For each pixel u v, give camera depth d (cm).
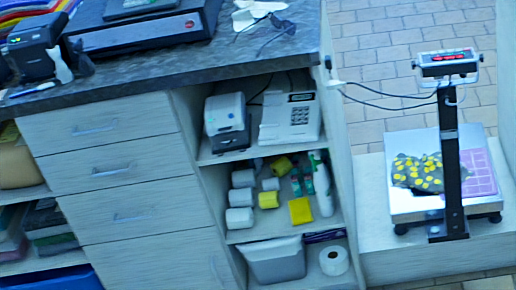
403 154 270.3
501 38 257.0
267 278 248.0
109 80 178.7
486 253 261.0
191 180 205.0
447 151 220.4
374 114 351.9
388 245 252.1
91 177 197.1
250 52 184.2
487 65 384.6
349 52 404.2
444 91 204.7
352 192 265.4
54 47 178.9
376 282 261.9
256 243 234.0
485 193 250.9
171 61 183.9
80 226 208.8
